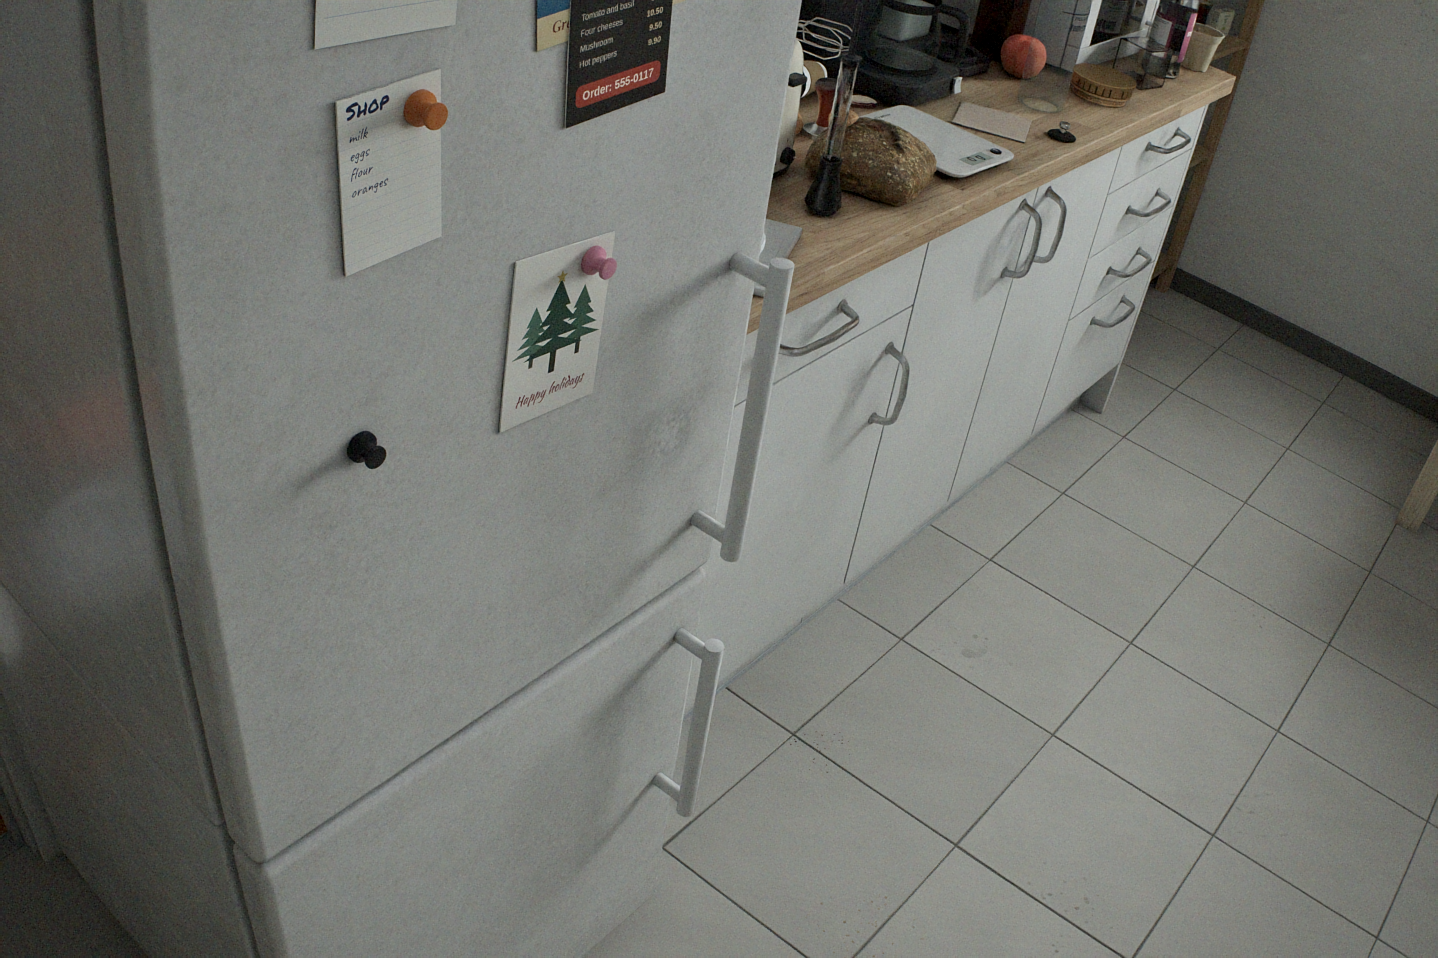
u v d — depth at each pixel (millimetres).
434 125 760
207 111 650
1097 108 2189
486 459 1006
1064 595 2529
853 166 1686
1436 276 3182
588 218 958
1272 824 2111
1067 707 2281
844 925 1858
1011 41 2215
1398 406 3376
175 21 606
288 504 852
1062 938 1882
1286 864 2042
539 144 874
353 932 1193
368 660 1009
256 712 927
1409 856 2080
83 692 1176
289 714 960
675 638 1431
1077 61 2277
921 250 1818
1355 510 2924
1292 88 3230
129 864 1390
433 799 1193
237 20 635
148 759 1110
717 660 1405
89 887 1704
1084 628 2458
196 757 999
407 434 916
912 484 2260
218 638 859
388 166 772
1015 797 2098
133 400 781
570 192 926
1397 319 3306
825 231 1620
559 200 921
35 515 1035
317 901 1116
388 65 734
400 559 980
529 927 1517
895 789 2081
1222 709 2325
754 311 1452
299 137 709
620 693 1397
